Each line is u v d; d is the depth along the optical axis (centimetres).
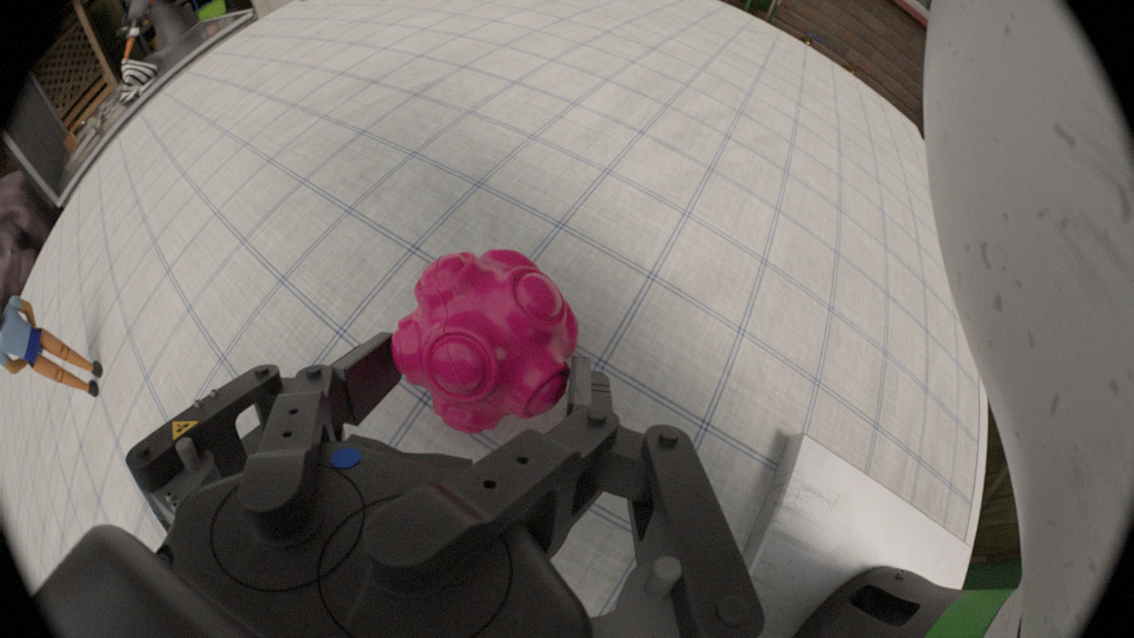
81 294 13.8
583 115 25.7
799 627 11.7
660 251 20.9
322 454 6.4
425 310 11.5
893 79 99.7
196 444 5.6
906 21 72.1
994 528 47.4
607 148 24.2
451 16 33.5
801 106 33.5
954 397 19.7
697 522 5.9
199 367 14.6
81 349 12.2
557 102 26.1
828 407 18.1
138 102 44.2
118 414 11.8
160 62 56.1
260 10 145.6
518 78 27.3
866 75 108.2
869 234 25.3
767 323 19.8
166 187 19.6
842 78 44.4
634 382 17.5
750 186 24.7
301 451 5.3
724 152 26.1
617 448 8.7
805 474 14.9
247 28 36.6
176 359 14.4
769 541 13.5
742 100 30.9
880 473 16.7
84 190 18.7
